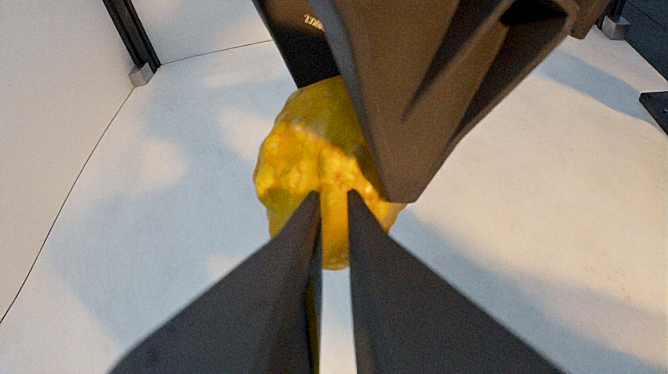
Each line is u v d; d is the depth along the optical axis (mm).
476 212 375
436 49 85
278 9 132
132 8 632
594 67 506
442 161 113
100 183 520
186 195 464
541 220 353
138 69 688
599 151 395
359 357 69
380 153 99
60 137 504
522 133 436
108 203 485
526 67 86
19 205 418
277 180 123
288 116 127
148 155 539
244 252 392
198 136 543
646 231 314
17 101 417
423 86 89
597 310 279
